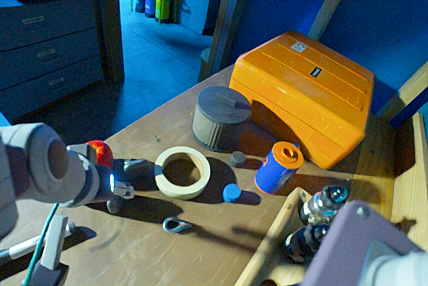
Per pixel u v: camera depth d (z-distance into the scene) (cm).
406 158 55.9
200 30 277.8
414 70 68.8
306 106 44.7
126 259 31.1
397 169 56.9
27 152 9.7
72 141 140.5
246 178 45.3
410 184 47.6
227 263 33.9
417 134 57.8
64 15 120.6
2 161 7.5
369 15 68.4
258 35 97.8
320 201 33.6
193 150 44.0
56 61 133.3
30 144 9.9
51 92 142.8
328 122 43.6
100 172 19.9
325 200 31.9
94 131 149.7
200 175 43.5
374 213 8.4
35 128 10.6
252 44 102.2
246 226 38.7
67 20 123.8
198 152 43.9
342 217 8.1
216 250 34.9
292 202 39.4
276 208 42.2
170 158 43.1
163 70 212.3
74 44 136.7
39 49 120.3
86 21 133.9
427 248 33.5
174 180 41.6
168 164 43.5
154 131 48.1
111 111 164.8
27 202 32.6
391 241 7.7
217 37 101.3
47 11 112.3
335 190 31.3
